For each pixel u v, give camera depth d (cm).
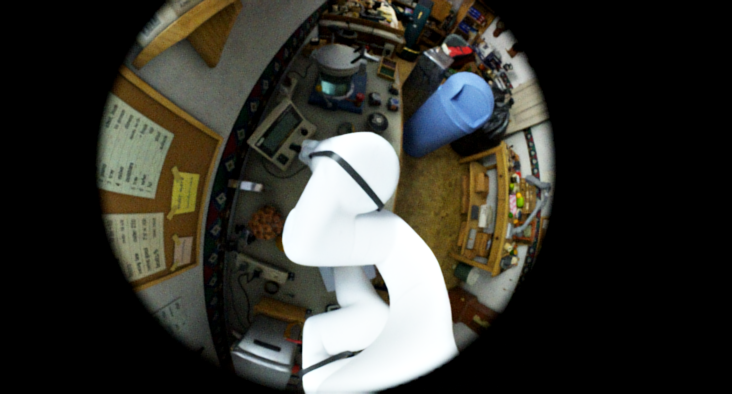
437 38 142.7
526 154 56.2
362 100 48.2
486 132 87.2
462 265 103.8
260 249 42.9
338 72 37.7
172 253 16.5
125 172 7.4
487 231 99.2
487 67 91.2
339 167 10.2
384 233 12.7
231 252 41.9
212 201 33.2
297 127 47.8
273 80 51.1
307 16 52.2
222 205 38.3
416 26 117.5
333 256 10.9
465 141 120.7
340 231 11.2
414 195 133.7
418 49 160.4
